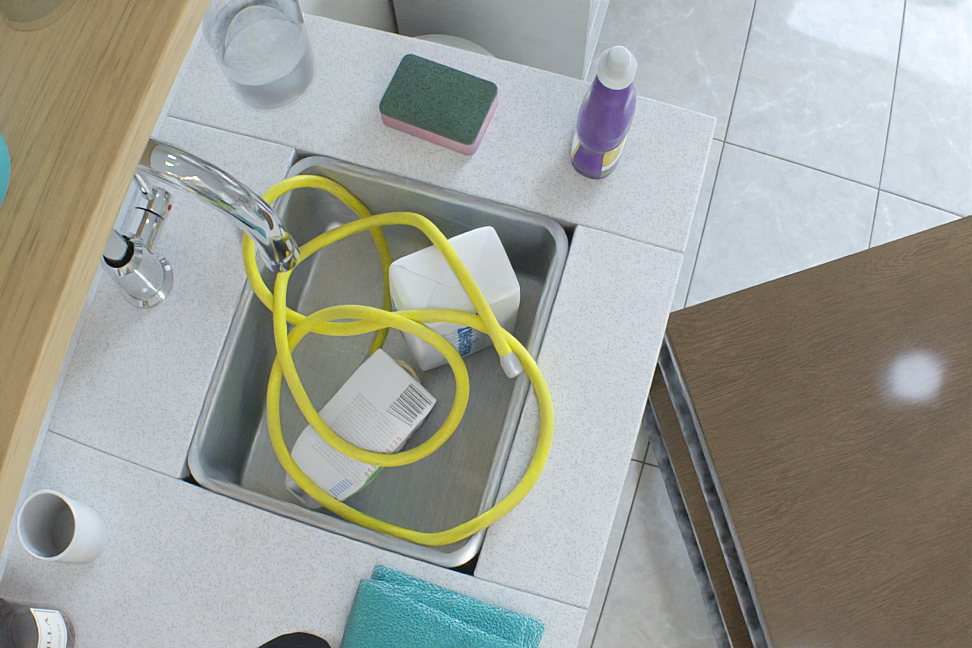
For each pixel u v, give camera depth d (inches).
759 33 80.80
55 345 21.21
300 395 37.44
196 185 24.97
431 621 34.31
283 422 42.75
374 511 41.77
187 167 24.75
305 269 43.97
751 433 54.90
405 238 44.58
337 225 44.93
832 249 75.96
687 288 75.26
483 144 39.79
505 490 36.37
